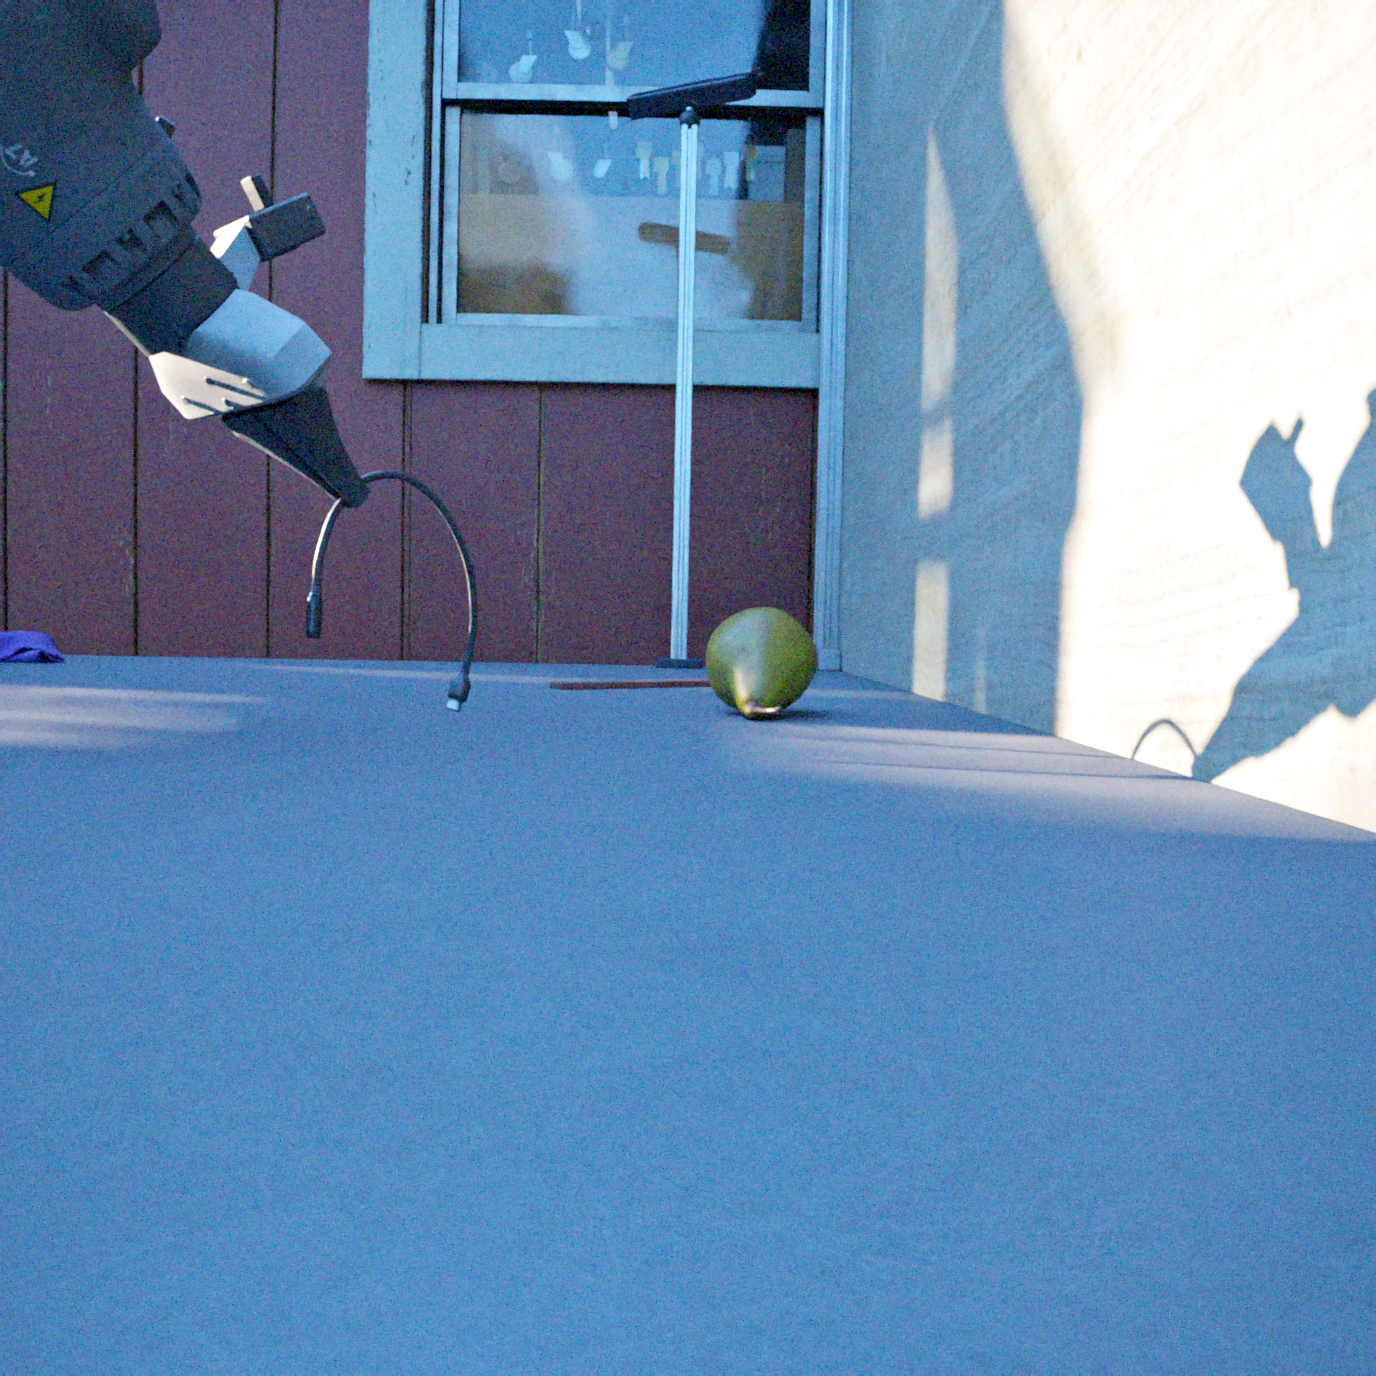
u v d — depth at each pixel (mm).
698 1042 194
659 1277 124
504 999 213
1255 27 484
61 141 506
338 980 221
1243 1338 113
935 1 1050
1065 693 709
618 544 1751
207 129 1698
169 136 580
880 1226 135
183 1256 125
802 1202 141
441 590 1750
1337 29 424
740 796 458
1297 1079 180
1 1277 119
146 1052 182
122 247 539
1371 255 406
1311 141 443
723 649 811
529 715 789
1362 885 318
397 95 1684
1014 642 809
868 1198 142
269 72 1694
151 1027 193
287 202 620
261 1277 121
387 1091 171
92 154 516
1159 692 578
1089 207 676
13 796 417
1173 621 564
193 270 576
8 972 219
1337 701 426
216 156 1700
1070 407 707
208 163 1701
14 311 1710
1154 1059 189
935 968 238
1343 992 224
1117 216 635
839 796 463
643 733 688
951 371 987
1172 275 567
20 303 1709
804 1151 155
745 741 656
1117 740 629
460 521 1744
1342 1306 119
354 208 1710
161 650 1748
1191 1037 199
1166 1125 164
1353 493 417
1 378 1716
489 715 783
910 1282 124
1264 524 480
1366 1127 163
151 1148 150
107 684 998
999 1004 216
